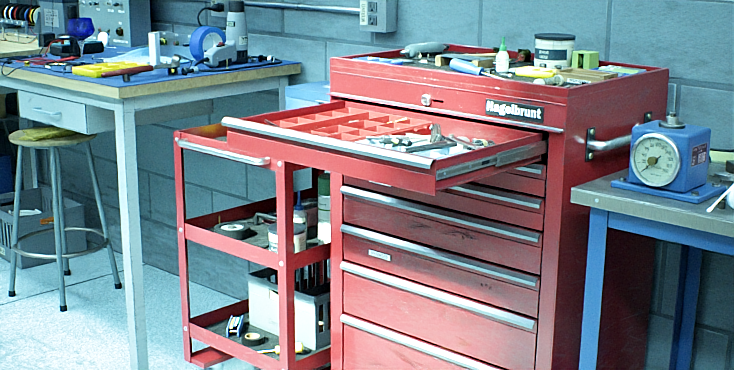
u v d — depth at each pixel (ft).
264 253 8.528
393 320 8.199
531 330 7.258
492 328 7.498
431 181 6.033
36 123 14.895
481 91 7.157
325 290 10.519
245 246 8.688
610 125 7.183
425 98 7.482
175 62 9.697
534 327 7.234
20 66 10.244
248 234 9.259
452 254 7.614
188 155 12.408
